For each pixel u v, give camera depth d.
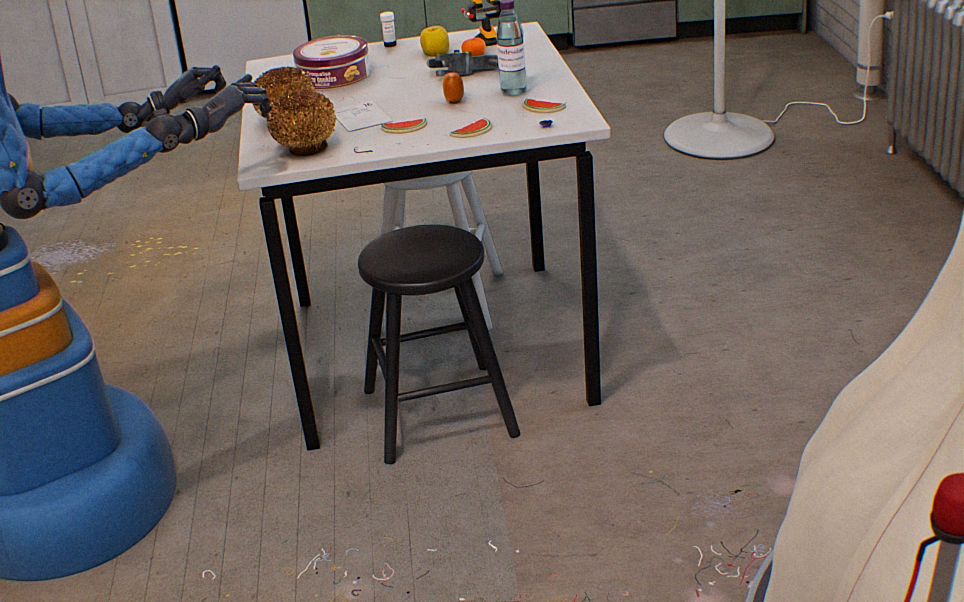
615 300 3.320
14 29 4.794
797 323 3.137
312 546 2.554
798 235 3.554
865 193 3.760
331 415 2.968
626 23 5.068
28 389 2.403
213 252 3.796
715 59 4.062
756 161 4.030
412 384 3.054
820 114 4.347
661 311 3.250
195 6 4.841
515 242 3.666
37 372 2.406
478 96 2.714
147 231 3.980
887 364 1.786
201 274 3.674
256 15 4.890
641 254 3.533
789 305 3.218
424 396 2.741
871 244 3.470
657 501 2.581
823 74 4.706
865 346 3.014
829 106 4.409
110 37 4.863
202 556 2.552
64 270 3.792
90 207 4.203
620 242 3.609
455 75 2.655
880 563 1.622
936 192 3.730
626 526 2.521
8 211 2.090
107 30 4.846
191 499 2.726
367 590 2.424
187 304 3.519
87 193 2.161
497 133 2.515
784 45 5.038
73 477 2.533
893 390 1.693
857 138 4.137
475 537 2.536
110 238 3.963
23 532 2.449
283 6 4.882
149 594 2.459
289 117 2.429
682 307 3.258
